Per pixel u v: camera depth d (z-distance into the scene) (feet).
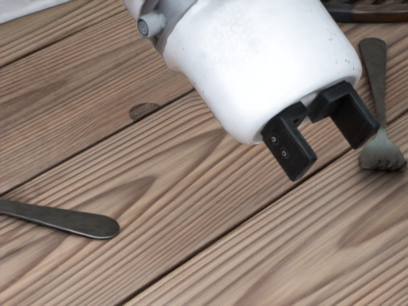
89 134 2.113
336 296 1.729
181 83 2.263
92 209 1.920
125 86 2.256
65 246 1.839
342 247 1.827
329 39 1.382
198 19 1.356
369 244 1.832
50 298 1.734
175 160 2.038
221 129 2.121
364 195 1.943
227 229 1.874
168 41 1.404
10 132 2.123
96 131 2.121
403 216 1.893
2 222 1.894
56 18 2.505
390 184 1.969
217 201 1.934
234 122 1.368
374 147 2.044
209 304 1.718
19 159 2.048
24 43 2.411
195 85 1.409
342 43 1.398
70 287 1.755
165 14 1.394
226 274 1.776
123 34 2.438
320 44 1.368
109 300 1.729
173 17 1.377
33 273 1.784
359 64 1.420
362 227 1.870
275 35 1.353
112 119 2.155
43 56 2.363
